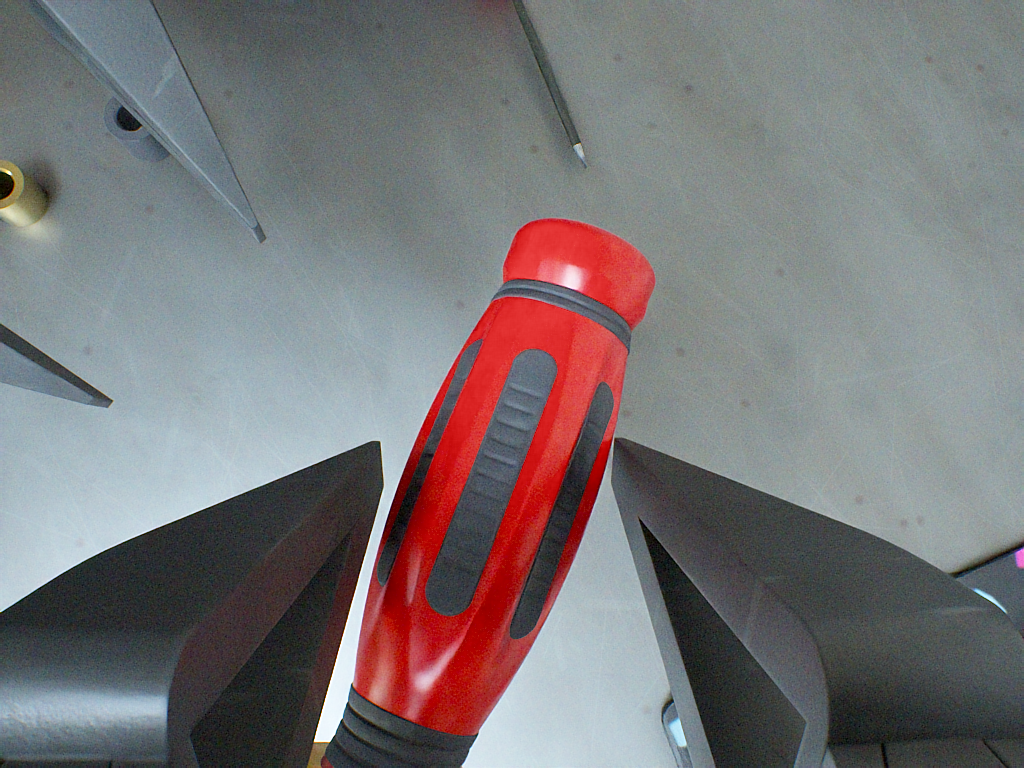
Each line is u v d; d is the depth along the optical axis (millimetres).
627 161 369
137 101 122
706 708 105
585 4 382
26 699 67
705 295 361
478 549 125
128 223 349
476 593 123
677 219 366
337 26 371
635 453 132
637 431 348
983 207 378
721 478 117
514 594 125
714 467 348
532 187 364
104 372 337
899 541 347
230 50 366
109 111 310
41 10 139
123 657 69
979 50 393
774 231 368
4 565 321
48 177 350
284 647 111
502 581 124
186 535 94
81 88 358
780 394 355
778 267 366
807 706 73
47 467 329
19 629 71
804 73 384
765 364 357
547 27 379
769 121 378
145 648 70
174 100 124
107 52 119
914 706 69
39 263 343
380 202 358
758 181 372
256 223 132
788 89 382
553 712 325
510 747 322
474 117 368
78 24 117
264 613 89
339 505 118
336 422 340
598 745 324
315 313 347
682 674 111
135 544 91
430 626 123
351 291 350
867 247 370
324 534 111
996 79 391
